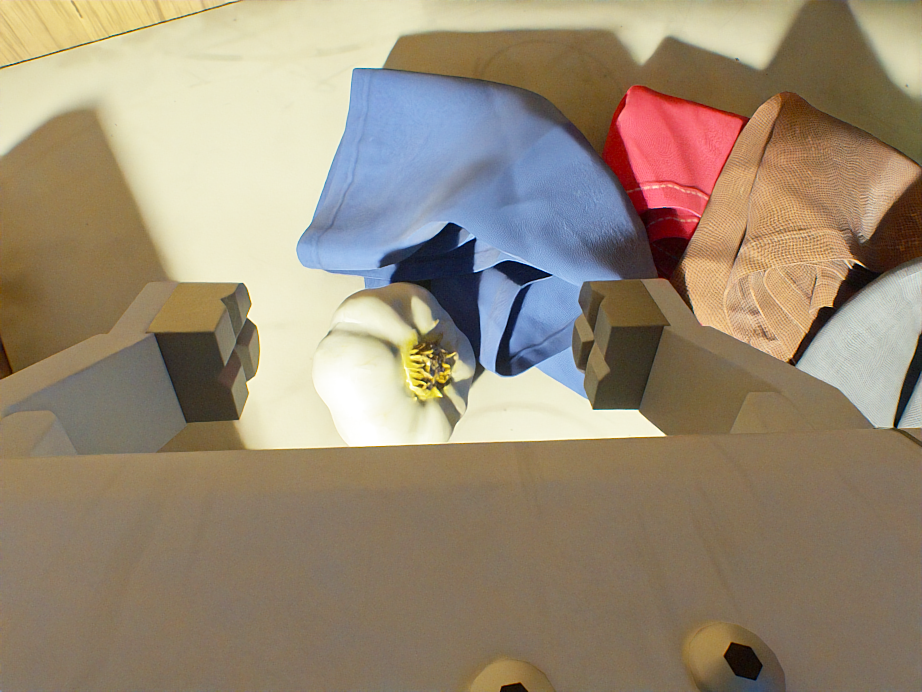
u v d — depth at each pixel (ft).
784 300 0.585
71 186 0.623
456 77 0.655
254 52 0.717
